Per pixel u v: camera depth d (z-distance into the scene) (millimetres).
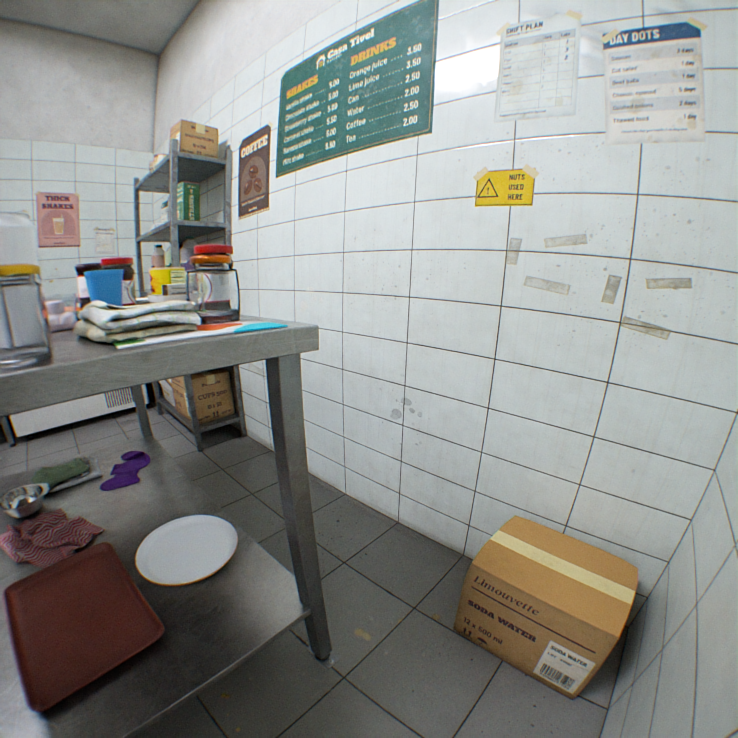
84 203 1878
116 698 401
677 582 619
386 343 1146
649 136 555
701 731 260
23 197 1541
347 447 1415
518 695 684
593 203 673
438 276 965
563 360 817
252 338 412
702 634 395
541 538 855
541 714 632
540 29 588
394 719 629
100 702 385
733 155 473
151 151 2114
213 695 625
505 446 976
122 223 2147
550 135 675
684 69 462
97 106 1675
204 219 1749
